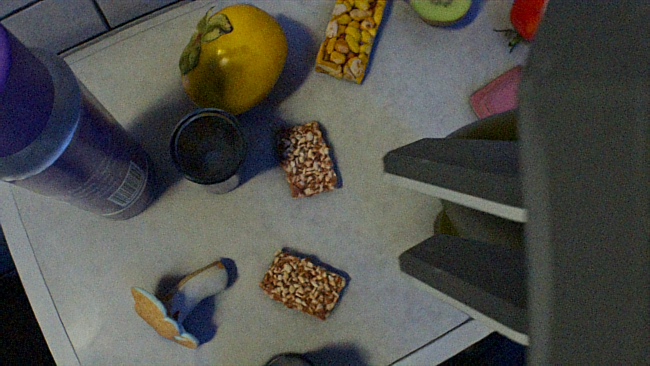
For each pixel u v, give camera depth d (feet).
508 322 0.370
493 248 0.465
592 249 0.245
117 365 1.048
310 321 1.114
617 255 0.232
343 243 1.150
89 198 0.807
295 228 1.143
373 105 1.212
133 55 1.165
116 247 1.090
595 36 0.227
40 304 1.048
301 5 1.235
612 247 0.234
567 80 0.231
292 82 1.198
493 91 1.180
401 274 0.507
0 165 0.561
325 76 1.210
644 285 0.227
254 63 0.966
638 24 0.208
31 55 0.517
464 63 1.261
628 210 0.220
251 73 0.971
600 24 0.227
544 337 0.293
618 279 0.235
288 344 1.100
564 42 0.241
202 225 1.121
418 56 1.248
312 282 1.083
